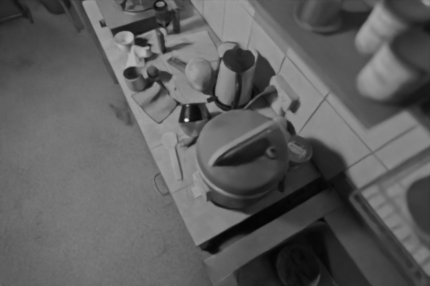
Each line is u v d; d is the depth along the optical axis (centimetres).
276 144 65.4
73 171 169.3
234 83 86.3
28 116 187.5
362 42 41.8
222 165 62.3
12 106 191.1
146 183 167.2
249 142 64.2
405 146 54.8
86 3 126.6
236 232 154.9
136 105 99.4
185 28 120.6
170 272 143.9
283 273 92.5
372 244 77.0
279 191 85.7
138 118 97.0
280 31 45.6
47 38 224.4
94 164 172.0
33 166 170.0
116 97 197.8
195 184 81.7
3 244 147.9
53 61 212.5
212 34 119.3
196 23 122.4
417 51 32.7
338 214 80.8
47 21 234.2
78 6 136.4
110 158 174.4
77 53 217.5
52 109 191.0
